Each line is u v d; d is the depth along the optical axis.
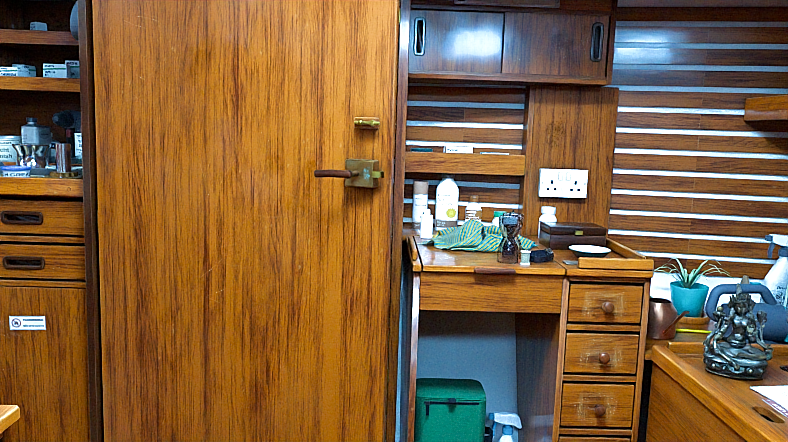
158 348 1.785
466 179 2.226
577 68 1.983
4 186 1.836
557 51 1.975
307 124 1.555
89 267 1.825
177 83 1.667
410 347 1.685
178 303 1.744
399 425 2.182
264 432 1.697
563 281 1.654
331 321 1.592
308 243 1.590
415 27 1.968
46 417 1.953
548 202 2.133
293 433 1.666
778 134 2.034
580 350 1.678
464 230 1.884
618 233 2.160
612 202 2.146
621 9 2.068
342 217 1.551
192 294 1.725
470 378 2.191
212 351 1.724
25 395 1.943
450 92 2.197
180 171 1.694
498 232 1.971
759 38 2.005
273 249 1.625
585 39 1.972
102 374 1.865
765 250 2.077
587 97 2.090
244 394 1.705
